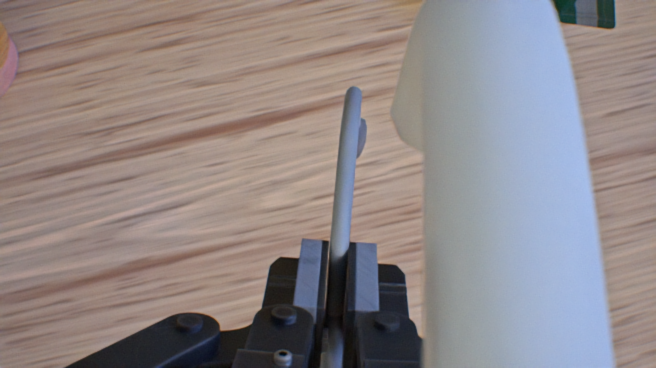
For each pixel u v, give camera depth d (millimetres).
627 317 475
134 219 492
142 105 517
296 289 200
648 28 540
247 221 493
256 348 175
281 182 501
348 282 205
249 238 489
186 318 181
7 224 490
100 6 541
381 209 496
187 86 522
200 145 509
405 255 486
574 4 544
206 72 525
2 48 508
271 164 505
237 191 499
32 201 496
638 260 486
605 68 529
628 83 526
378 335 183
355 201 497
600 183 502
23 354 464
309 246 221
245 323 472
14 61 519
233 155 506
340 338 227
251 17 539
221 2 543
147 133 511
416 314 475
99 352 169
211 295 477
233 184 500
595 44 535
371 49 532
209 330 180
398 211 495
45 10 540
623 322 474
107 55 529
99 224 491
